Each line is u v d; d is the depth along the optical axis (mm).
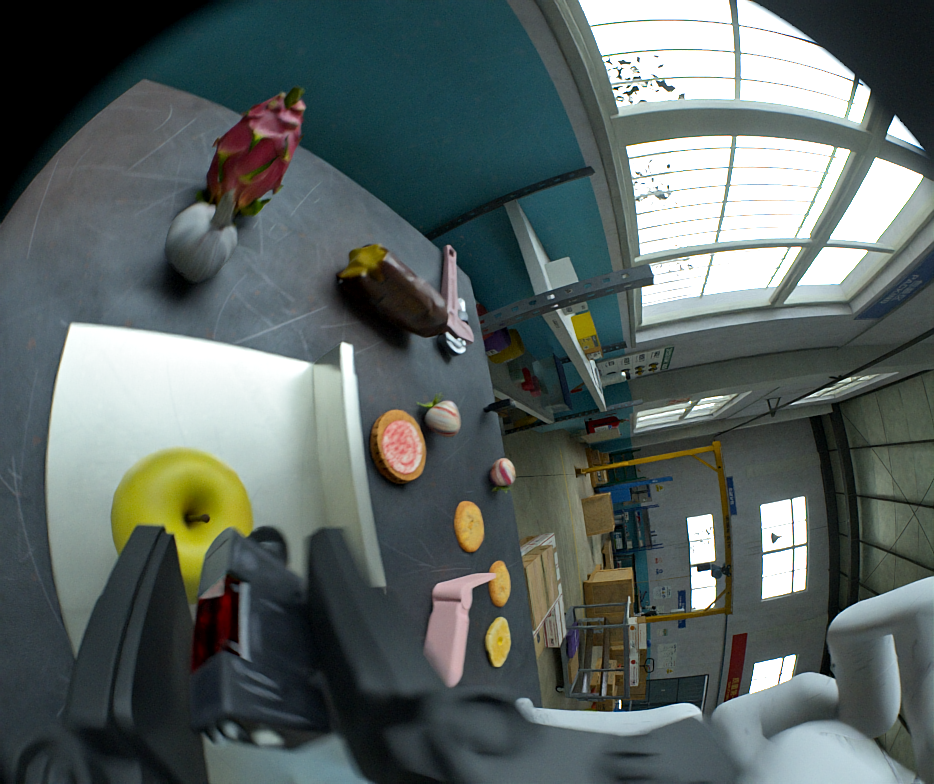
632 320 1654
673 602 9331
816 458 6469
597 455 7548
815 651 6302
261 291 184
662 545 9501
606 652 4021
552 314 753
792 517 7202
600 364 2420
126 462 95
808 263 835
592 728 369
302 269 219
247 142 88
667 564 9430
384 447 281
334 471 208
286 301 206
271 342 195
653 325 1947
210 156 100
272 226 183
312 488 209
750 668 7731
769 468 7449
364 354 289
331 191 244
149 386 107
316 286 235
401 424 307
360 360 284
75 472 67
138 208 68
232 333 165
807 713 169
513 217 711
